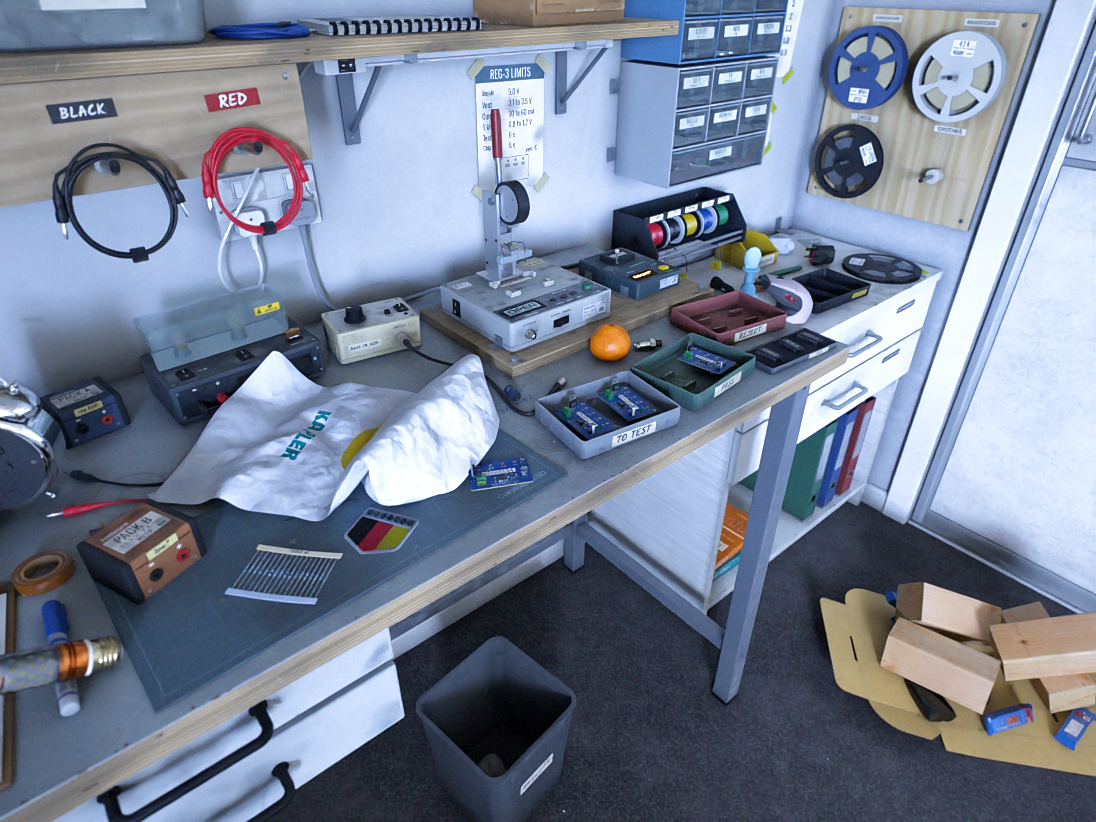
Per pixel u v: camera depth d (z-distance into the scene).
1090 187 1.434
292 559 0.665
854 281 1.556
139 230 0.921
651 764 1.395
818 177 1.804
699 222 1.529
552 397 0.881
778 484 1.183
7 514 0.723
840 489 1.959
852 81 1.642
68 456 0.810
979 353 1.707
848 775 1.377
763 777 1.373
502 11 0.991
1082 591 1.712
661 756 1.409
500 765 1.358
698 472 1.480
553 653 1.622
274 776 0.666
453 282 1.100
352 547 0.679
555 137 1.303
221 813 0.642
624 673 1.576
